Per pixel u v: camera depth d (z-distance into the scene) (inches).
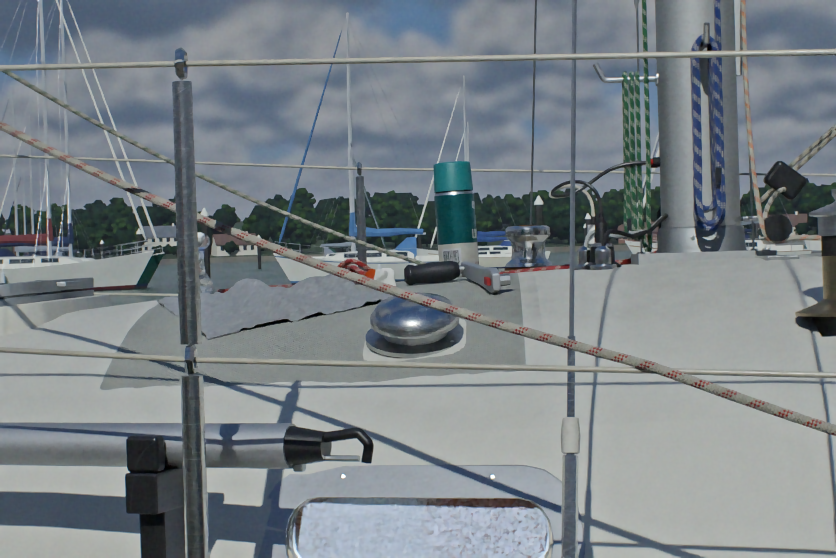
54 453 73.42
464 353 84.30
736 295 87.88
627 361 61.59
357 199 149.85
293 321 92.19
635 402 77.53
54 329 97.10
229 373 85.96
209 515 77.95
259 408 82.32
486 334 86.27
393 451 78.12
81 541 78.41
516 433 77.30
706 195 104.76
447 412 79.38
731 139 105.27
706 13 104.61
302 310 92.98
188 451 65.23
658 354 81.16
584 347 62.47
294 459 69.81
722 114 102.96
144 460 70.80
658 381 78.75
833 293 81.31
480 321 64.70
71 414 84.68
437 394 80.84
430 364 63.35
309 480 78.09
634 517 73.45
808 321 82.74
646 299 88.95
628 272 97.42
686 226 105.03
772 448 74.07
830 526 71.39
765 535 71.66
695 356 80.42
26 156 141.79
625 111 106.08
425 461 77.42
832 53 59.82
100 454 72.64
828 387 76.20
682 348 81.39
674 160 105.28
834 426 59.19
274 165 147.81
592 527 73.57
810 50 59.99
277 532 76.63
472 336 86.25
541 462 76.11
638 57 61.36
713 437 75.00
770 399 75.99
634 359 61.49
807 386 76.44
